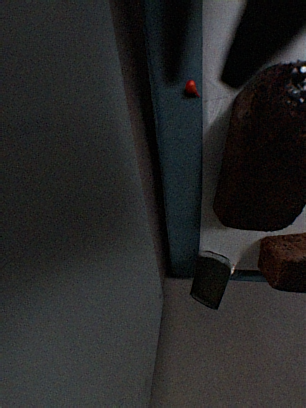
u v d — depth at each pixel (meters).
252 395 0.186
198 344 0.259
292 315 0.274
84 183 0.077
